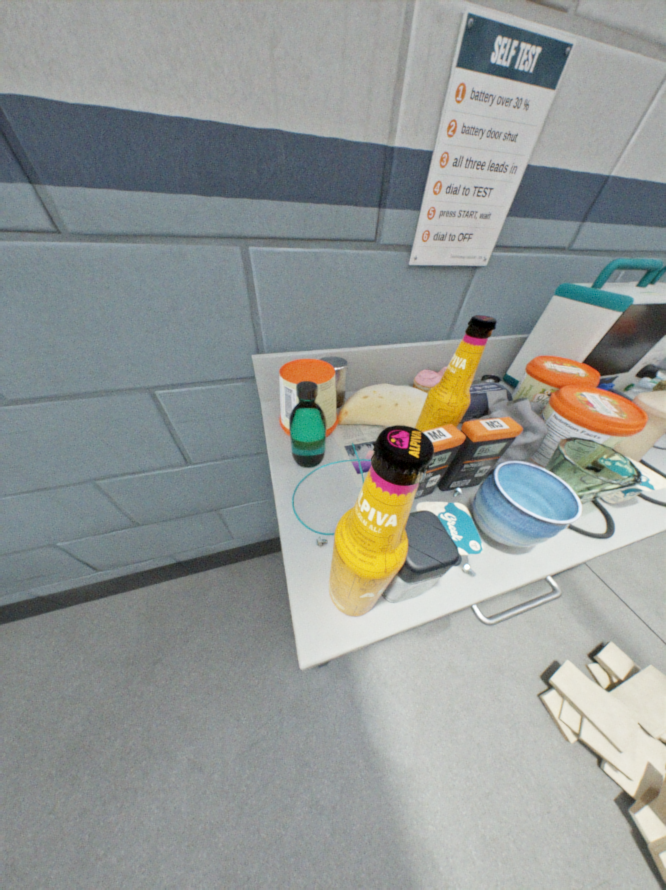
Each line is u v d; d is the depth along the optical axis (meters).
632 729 0.698
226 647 0.880
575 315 0.467
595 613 1.006
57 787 0.655
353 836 0.621
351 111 0.304
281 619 0.947
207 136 0.287
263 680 0.822
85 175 0.281
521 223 0.449
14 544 0.643
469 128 0.339
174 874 0.576
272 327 0.452
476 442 0.296
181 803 0.645
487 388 0.496
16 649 0.853
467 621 0.968
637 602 1.043
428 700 0.803
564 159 0.400
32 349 0.377
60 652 0.852
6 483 0.518
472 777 0.695
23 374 0.395
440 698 0.808
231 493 0.747
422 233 0.410
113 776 0.671
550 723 0.777
